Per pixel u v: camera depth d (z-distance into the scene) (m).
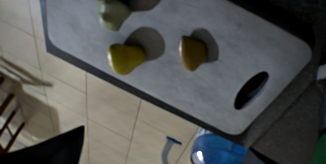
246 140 0.480
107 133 2.983
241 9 0.299
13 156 0.113
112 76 0.492
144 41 0.386
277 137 0.444
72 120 3.097
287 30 0.297
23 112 3.545
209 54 0.360
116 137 2.969
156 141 2.707
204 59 0.361
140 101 2.336
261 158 0.158
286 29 0.297
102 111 2.691
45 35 0.482
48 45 0.499
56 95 2.828
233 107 0.413
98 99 2.562
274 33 0.303
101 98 2.530
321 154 0.365
